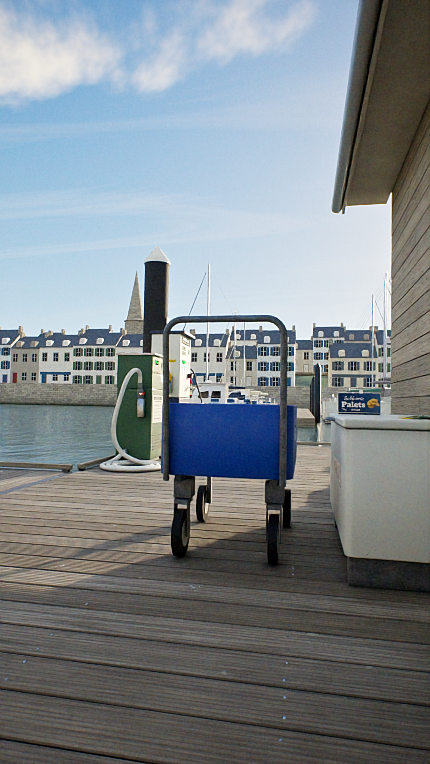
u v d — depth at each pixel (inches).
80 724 38.94
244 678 45.92
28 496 129.28
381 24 87.34
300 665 48.40
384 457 67.63
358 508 67.96
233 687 44.45
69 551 83.25
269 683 45.18
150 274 302.93
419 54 98.65
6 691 43.13
